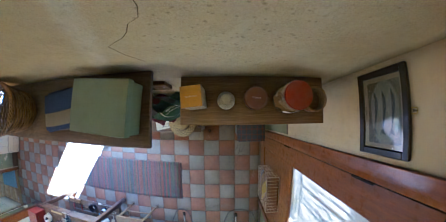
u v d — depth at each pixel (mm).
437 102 230
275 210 1466
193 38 319
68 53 318
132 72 521
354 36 276
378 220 365
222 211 2262
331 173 660
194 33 299
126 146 509
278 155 1470
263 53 400
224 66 507
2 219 1349
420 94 274
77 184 2277
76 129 421
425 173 247
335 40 304
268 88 618
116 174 2283
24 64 324
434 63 231
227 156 2304
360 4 183
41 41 238
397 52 311
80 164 2289
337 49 346
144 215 2256
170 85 751
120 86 427
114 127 421
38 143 2312
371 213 399
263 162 2088
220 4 215
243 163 2298
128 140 510
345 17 221
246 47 366
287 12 229
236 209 2258
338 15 219
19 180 2267
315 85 618
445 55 202
